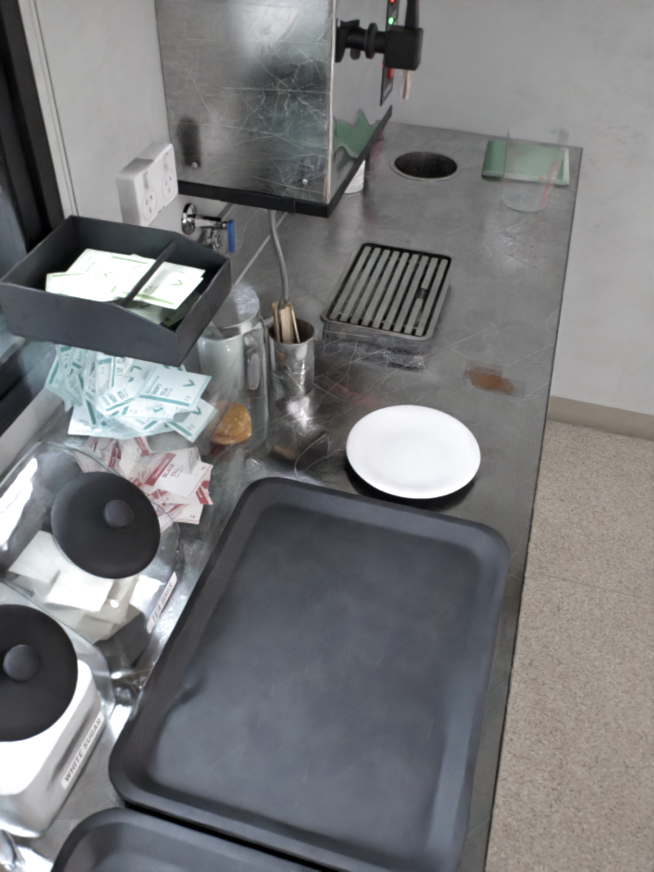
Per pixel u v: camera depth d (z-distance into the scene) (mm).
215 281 841
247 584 972
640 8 1772
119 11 931
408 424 1184
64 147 882
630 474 2409
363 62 1140
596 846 1621
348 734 835
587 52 1859
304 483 1073
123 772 781
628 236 2116
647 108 1901
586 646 1965
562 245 1605
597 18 1809
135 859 741
